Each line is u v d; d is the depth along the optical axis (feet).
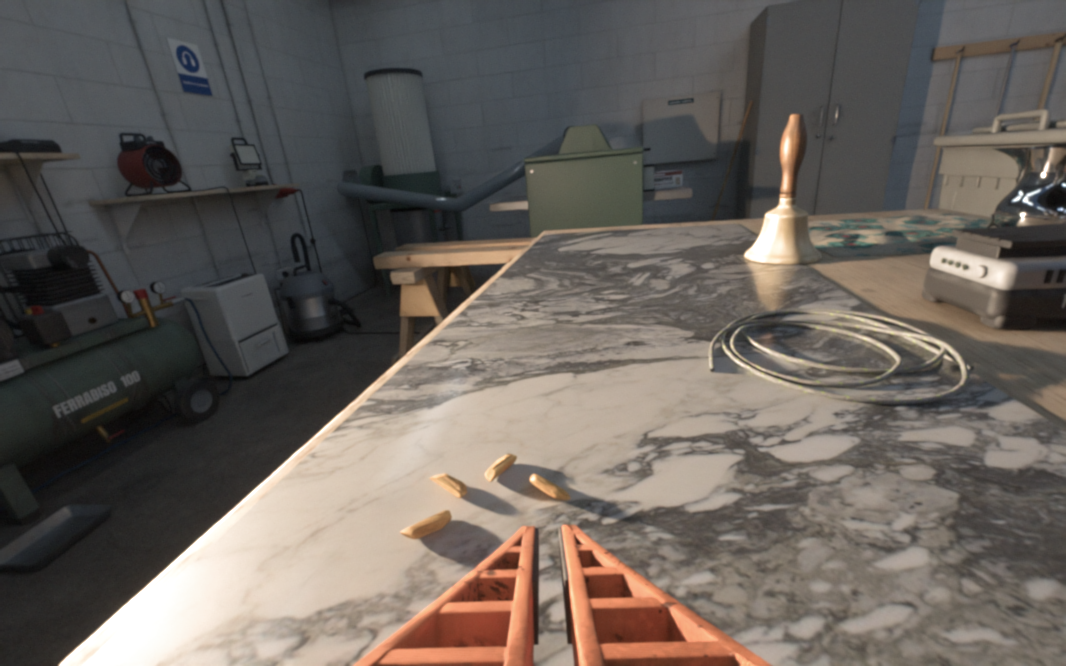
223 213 9.352
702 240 2.224
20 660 3.531
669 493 0.595
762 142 10.566
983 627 0.403
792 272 1.545
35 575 4.337
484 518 0.581
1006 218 1.563
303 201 10.633
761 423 0.726
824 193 10.691
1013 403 0.719
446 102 13.083
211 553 0.564
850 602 0.435
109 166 7.306
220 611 0.485
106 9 7.285
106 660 0.444
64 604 3.993
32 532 4.773
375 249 14.944
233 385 8.185
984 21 10.143
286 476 0.701
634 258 1.968
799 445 0.666
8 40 6.127
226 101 9.447
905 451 0.633
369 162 14.199
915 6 9.161
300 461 0.742
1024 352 0.882
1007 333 0.968
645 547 0.517
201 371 8.840
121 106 7.487
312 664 0.423
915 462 0.611
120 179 7.462
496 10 11.982
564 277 1.752
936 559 0.471
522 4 11.814
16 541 4.640
